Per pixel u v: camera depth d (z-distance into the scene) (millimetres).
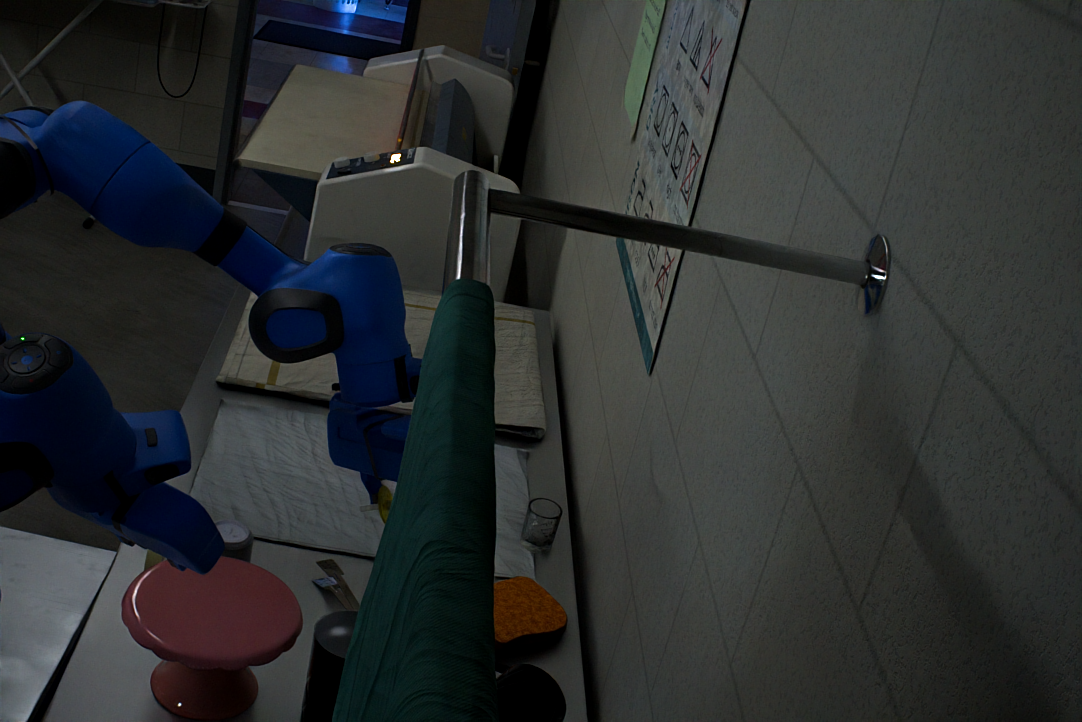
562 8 4037
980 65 845
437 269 2916
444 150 3153
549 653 1710
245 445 2015
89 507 1194
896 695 799
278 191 2977
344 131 3297
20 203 1492
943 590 764
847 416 982
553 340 2799
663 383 1646
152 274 4623
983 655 698
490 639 459
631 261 2001
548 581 1862
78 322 4169
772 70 1383
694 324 1537
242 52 5121
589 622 1835
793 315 1162
